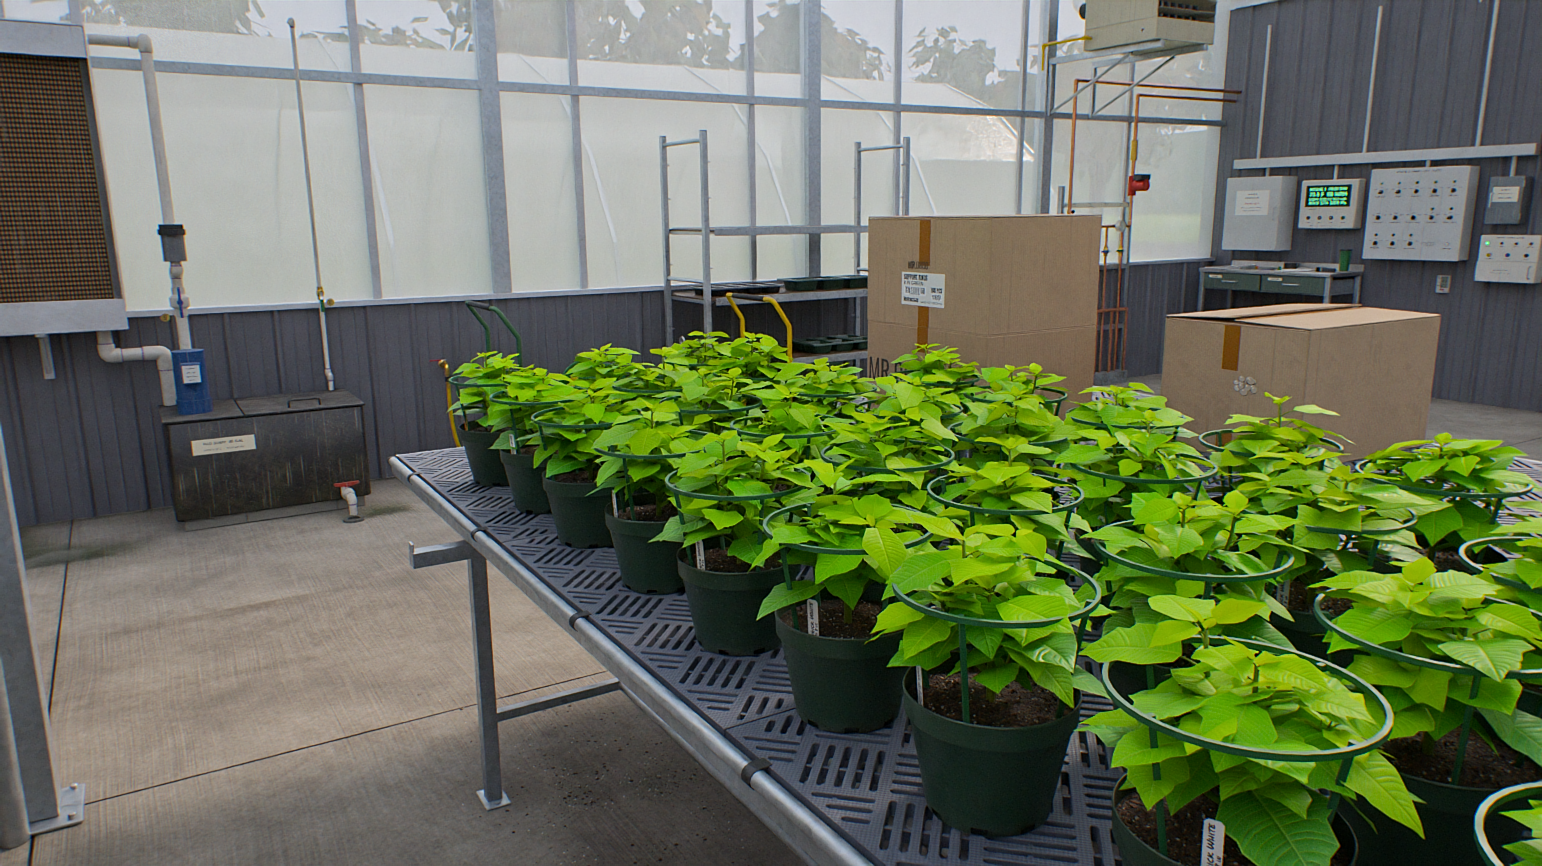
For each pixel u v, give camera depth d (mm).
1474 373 7736
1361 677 1024
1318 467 1804
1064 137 8271
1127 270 8789
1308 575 1505
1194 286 9371
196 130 5193
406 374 5889
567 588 1968
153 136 4864
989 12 7664
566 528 2188
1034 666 1093
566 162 6195
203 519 4971
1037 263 3043
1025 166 8108
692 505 1622
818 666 1379
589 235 6347
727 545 1794
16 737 2524
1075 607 1182
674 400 2402
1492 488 1605
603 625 1790
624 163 6386
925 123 7532
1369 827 1071
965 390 2402
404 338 5850
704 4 6484
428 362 5942
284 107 5376
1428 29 7750
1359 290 8345
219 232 5319
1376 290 8277
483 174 5954
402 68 5637
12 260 4725
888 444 1784
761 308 7032
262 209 5402
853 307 7350
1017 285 3016
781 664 1632
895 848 1159
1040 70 8020
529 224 6142
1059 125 8221
